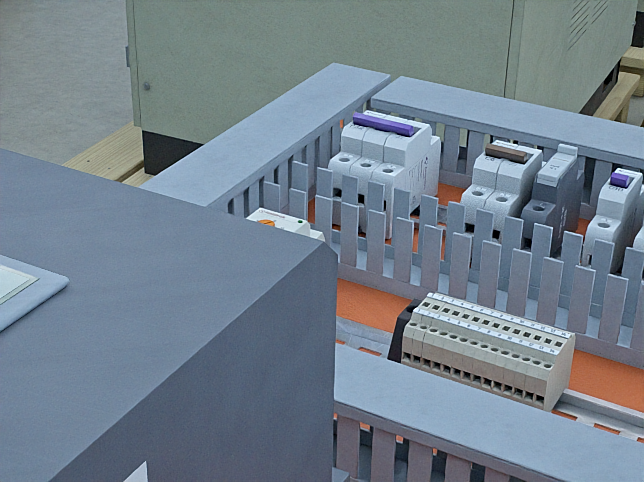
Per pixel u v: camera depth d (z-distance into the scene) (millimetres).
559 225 815
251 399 362
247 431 366
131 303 345
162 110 2380
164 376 314
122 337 330
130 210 396
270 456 386
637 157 841
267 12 2169
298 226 722
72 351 324
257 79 2244
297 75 2200
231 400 350
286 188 863
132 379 313
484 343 661
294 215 800
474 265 791
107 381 312
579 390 697
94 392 307
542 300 731
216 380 339
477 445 556
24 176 417
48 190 408
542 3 2046
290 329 374
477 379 667
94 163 2513
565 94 2377
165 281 357
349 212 776
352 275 797
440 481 621
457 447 560
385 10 2060
